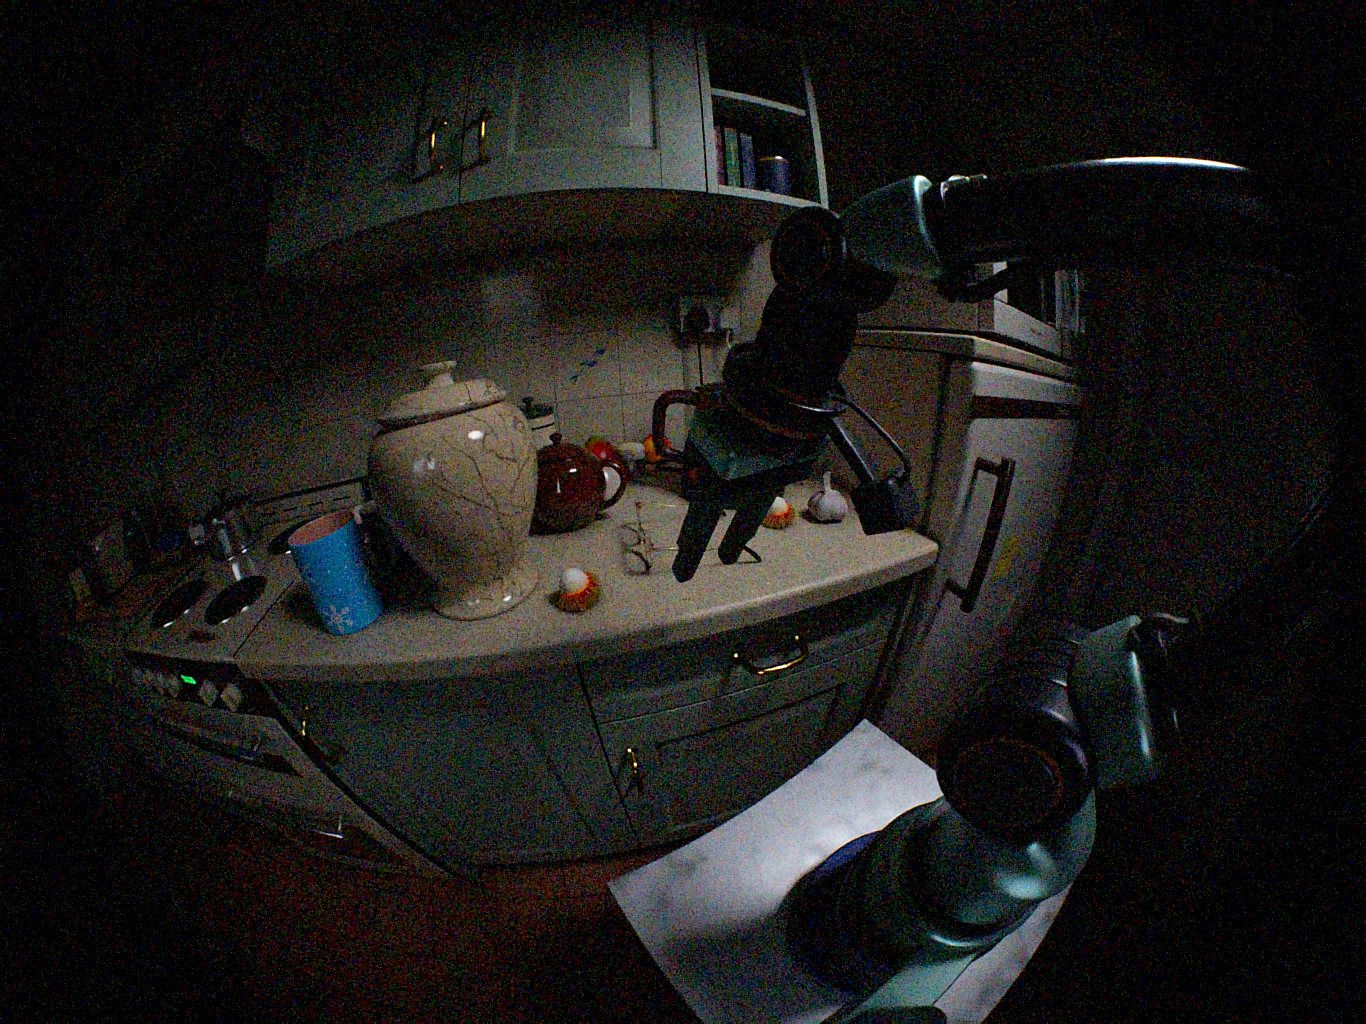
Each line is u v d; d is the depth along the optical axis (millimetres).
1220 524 295
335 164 285
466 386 322
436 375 331
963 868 87
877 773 338
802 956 147
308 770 332
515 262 696
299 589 380
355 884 455
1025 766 74
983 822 87
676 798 609
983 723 93
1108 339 530
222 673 243
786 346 162
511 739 436
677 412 928
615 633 369
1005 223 70
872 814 292
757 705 536
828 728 645
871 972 102
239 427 569
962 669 693
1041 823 63
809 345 156
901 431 536
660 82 385
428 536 313
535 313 753
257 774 303
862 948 113
